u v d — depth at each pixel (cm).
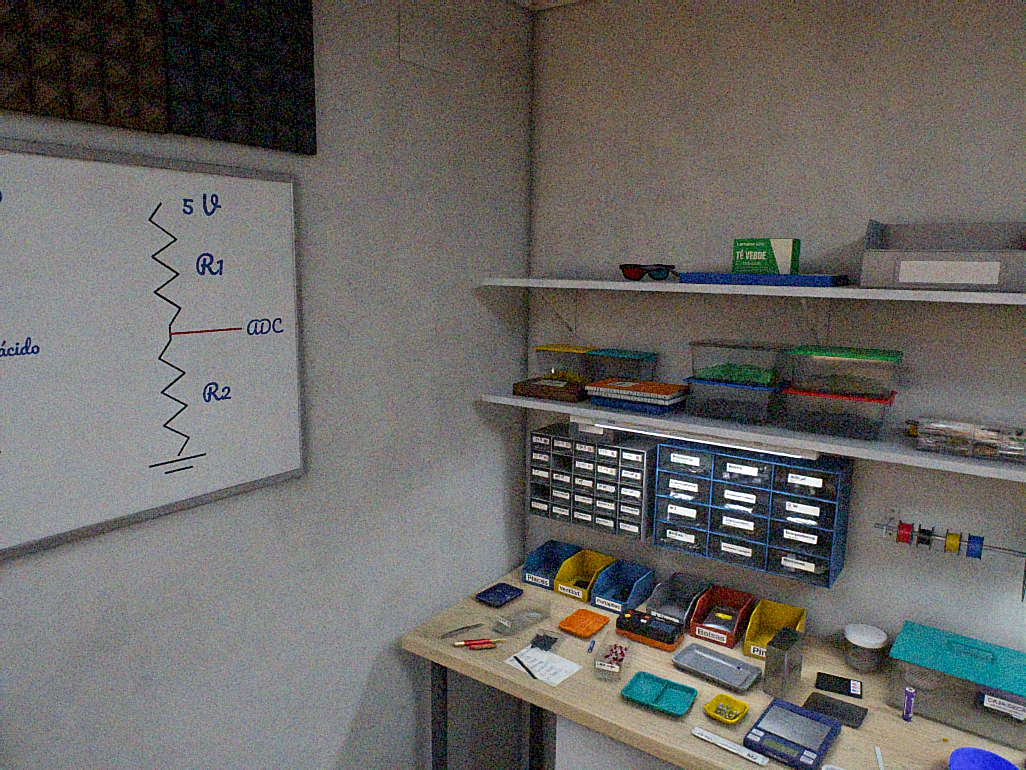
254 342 137.3
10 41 97.9
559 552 215.6
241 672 144.3
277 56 132.6
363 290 159.6
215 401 132.0
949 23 145.7
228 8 123.6
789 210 167.9
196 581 133.8
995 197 145.2
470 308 191.1
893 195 155.4
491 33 185.7
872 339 161.4
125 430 119.1
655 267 169.8
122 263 115.8
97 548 118.4
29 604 110.9
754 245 155.7
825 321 166.3
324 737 164.8
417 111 167.1
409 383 175.0
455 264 184.1
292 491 149.7
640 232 189.9
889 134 154.3
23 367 105.9
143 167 116.8
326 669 163.0
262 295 137.6
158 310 121.5
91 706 120.4
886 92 153.6
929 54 148.4
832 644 173.4
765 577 182.7
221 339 131.6
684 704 148.6
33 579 111.0
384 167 160.7
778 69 165.3
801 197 166.0
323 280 150.2
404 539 179.7
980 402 151.2
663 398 162.8
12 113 102.0
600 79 190.7
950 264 128.1
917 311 155.7
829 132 160.9
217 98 123.4
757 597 184.6
